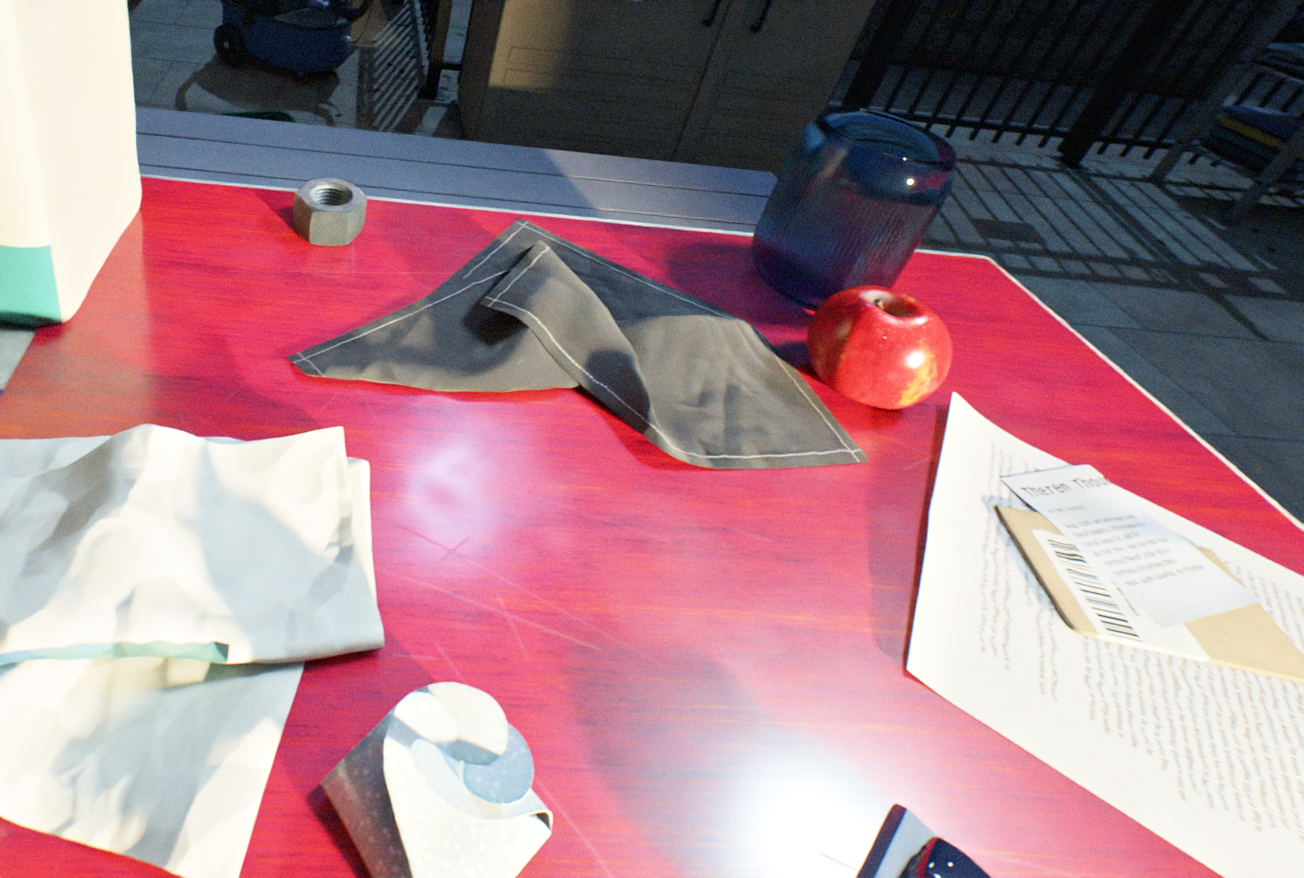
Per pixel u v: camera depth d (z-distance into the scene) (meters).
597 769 0.286
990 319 0.578
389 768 0.247
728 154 2.522
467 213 0.616
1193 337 2.192
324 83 2.979
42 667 0.270
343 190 0.569
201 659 0.287
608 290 0.547
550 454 0.413
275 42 2.832
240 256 0.530
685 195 1.321
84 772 0.264
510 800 0.234
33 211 0.403
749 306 0.554
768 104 2.422
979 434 0.462
